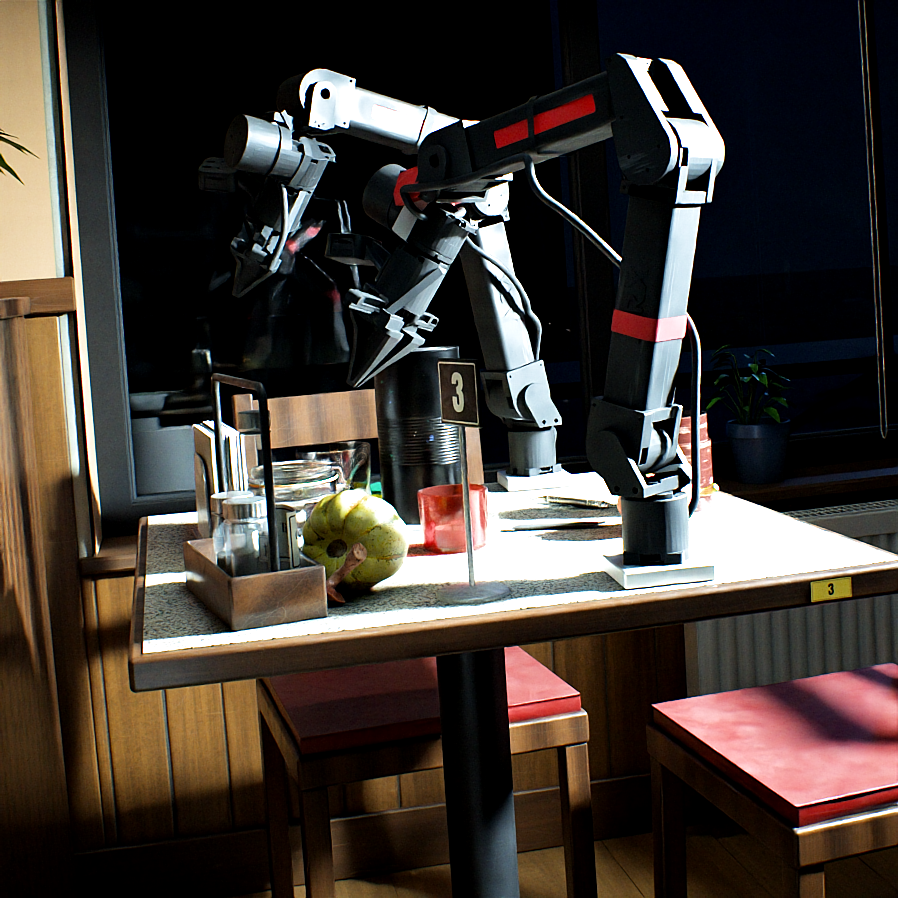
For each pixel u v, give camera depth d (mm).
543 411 1768
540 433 1781
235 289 1653
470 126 1324
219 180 1609
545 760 2421
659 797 1728
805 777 1462
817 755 1524
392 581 1297
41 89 2198
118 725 2258
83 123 2368
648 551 1220
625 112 1180
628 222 1208
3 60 2183
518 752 1781
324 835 1709
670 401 1243
